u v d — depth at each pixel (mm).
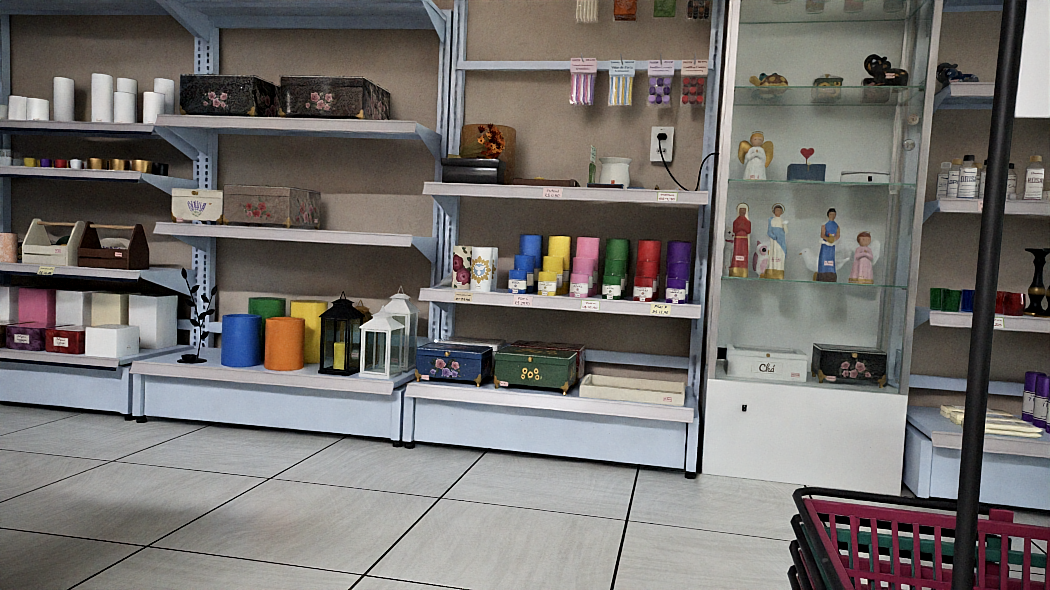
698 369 2698
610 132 2766
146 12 3055
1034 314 2290
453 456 2482
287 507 1961
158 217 3160
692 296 2739
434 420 2523
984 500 2199
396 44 2912
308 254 3034
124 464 2257
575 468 2414
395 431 2538
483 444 2493
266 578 1561
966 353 2570
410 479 2228
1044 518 2186
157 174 2911
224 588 1512
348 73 2958
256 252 3079
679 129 2717
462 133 2693
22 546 1674
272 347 2626
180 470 2222
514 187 2491
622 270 2561
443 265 2896
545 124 2813
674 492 2227
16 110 2963
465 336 2921
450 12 2810
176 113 3116
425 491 2130
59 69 3212
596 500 2123
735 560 1763
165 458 2330
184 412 2693
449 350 2507
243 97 2699
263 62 3027
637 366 2793
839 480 2342
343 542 1756
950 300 2570
